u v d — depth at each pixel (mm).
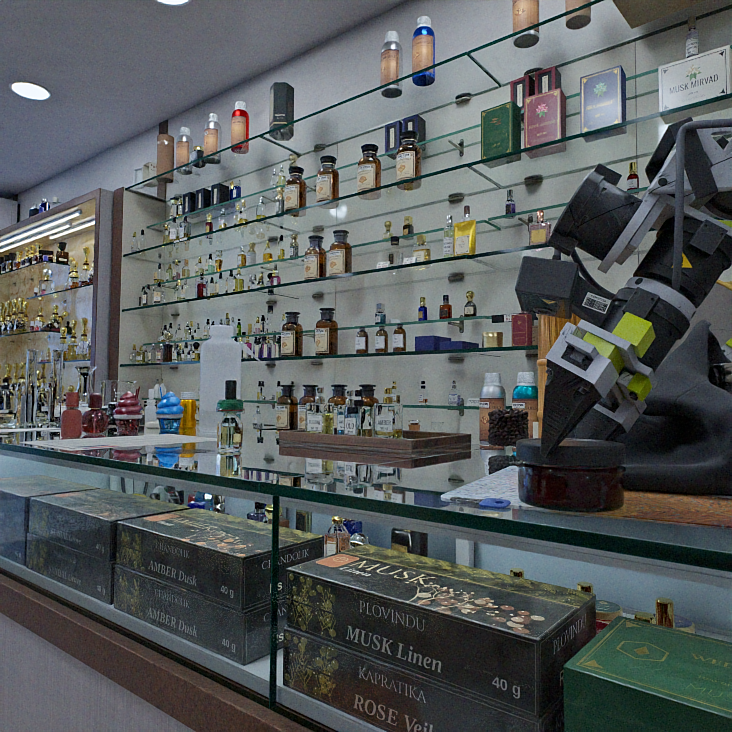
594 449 442
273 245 2787
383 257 2372
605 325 477
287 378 2687
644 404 535
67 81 2998
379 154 2409
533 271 489
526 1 1792
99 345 3178
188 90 3078
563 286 478
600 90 1628
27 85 3032
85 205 3373
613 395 500
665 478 534
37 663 903
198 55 2757
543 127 1744
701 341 635
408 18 2353
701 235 445
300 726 571
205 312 3095
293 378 2662
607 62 1850
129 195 3196
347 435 961
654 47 1765
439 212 2215
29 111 3324
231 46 2683
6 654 975
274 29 2554
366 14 2448
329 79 2613
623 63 1819
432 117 2254
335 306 2523
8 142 3743
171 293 3300
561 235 496
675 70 1511
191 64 2833
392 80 2110
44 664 888
